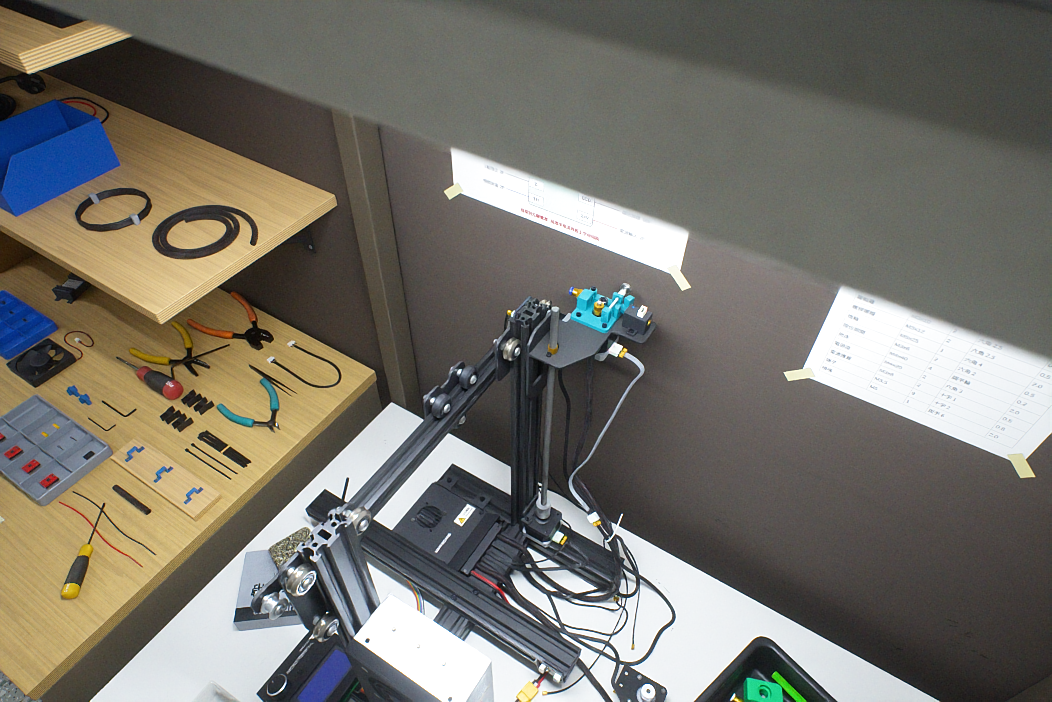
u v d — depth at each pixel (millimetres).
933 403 642
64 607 908
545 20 66
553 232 776
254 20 87
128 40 1005
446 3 70
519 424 788
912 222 58
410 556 898
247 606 882
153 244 865
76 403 1150
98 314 1302
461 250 886
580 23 66
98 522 996
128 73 1063
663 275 727
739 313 703
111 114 1112
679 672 863
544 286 842
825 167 59
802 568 911
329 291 1145
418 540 937
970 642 822
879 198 58
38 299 1328
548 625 894
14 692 1535
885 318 615
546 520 921
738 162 63
